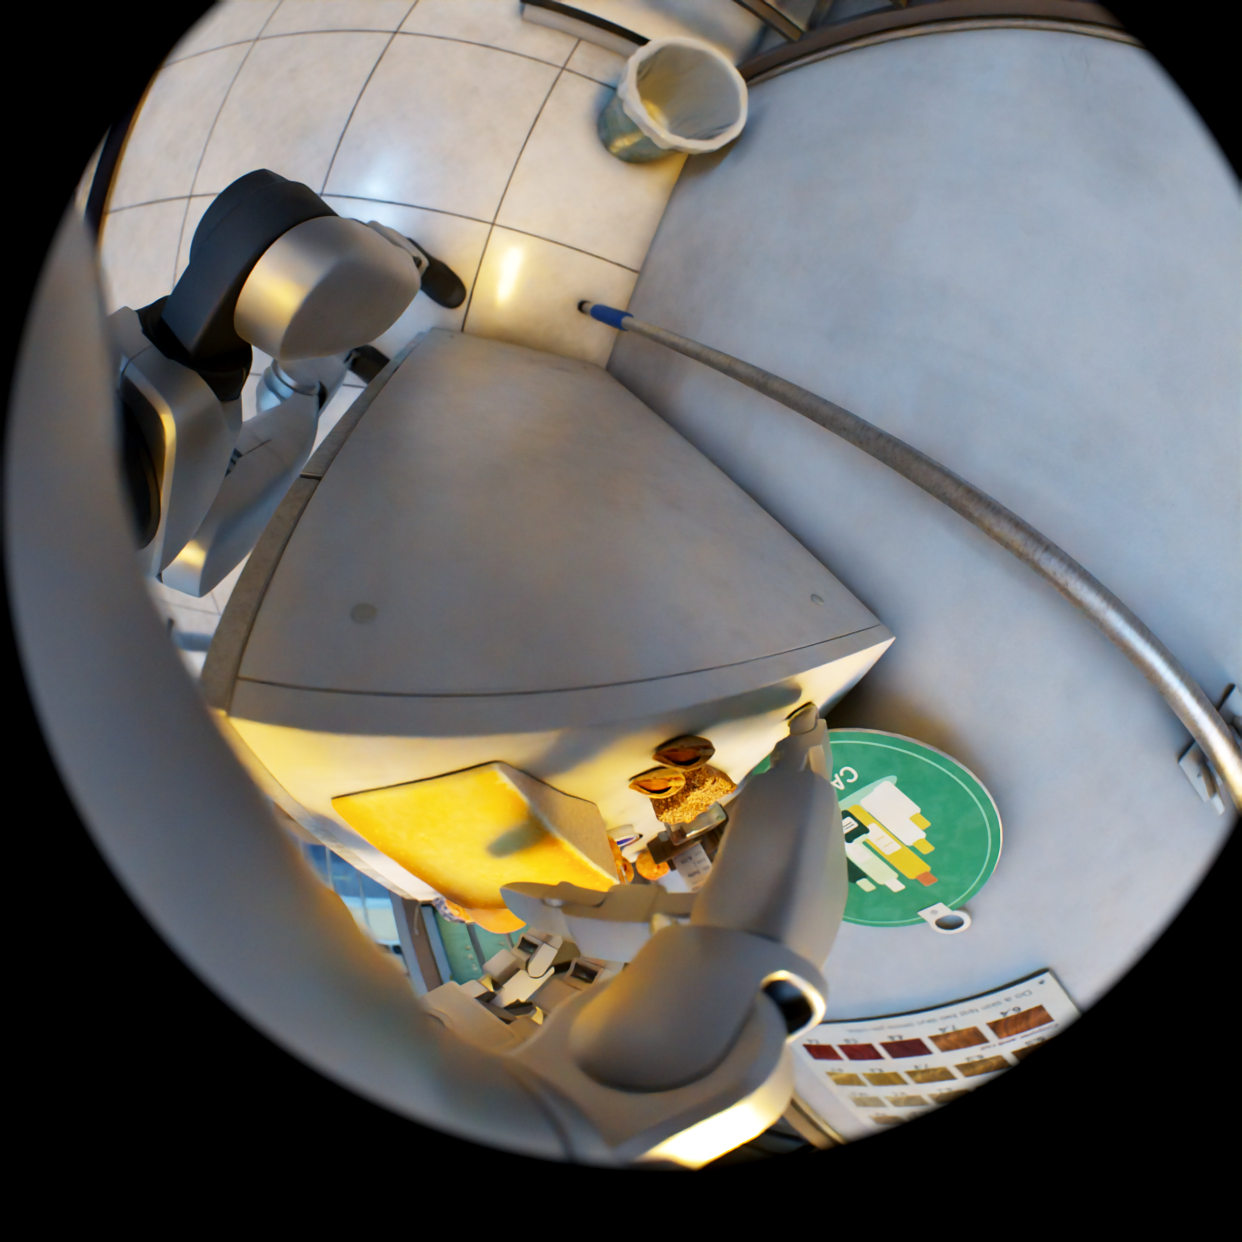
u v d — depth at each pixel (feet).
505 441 1.084
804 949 0.182
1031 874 0.364
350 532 0.530
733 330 1.735
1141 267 0.315
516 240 2.251
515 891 0.334
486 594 0.562
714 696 0.551
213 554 0.532
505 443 1.072
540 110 1.753
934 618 0.870
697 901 0.260
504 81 1.515
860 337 1.151
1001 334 0.734
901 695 0.905
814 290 1.326
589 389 2.085
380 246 0.589
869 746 0.769
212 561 0.533
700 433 1.886
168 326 0.243
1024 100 0.416
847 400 1.194
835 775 0.826
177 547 0.342
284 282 0.379
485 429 1.106
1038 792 0.472
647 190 2.390
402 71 1.144
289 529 0.464
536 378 1.898
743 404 1.640
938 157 0.793
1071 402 0.575
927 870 0.576
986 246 0.729
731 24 1.397
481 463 0.917
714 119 1.725
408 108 1.356
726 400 1.740
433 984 0.663
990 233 0.708
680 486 1.281
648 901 0.303
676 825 0.909
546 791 0.480
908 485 0.990
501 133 1.758
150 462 0.233
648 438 1.641
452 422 1.062
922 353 0.956
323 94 0.944
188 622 2.043
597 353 2.972
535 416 1.371
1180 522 0.305
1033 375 0.664
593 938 0.266
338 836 0.395
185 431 0.282
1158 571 0.350
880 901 0.643
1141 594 0.384
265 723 0.227
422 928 0.945
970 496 0.680
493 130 1.722
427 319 2.272
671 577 0.801
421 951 0.816
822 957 0.194
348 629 0.390
